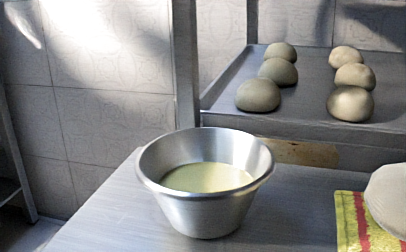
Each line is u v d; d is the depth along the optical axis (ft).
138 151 1.657
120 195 1.362
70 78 4.179
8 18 4.087
